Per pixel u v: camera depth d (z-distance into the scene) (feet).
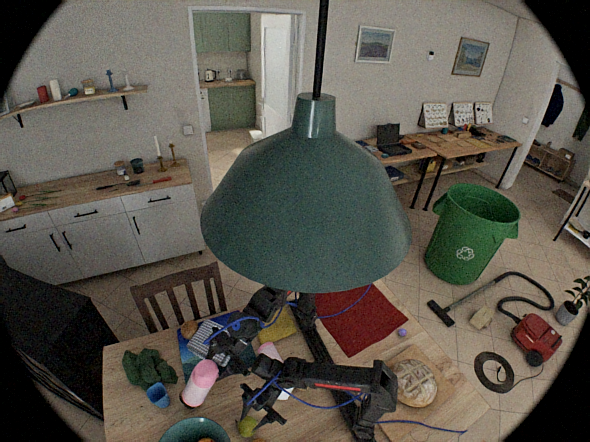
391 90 9.753
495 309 7.209
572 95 12.987
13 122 5.488
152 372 3.153
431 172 11.717
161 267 8.029
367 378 2.051
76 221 6.130
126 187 6.514
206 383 2.254
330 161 1.222
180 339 3.764
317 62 1.161
